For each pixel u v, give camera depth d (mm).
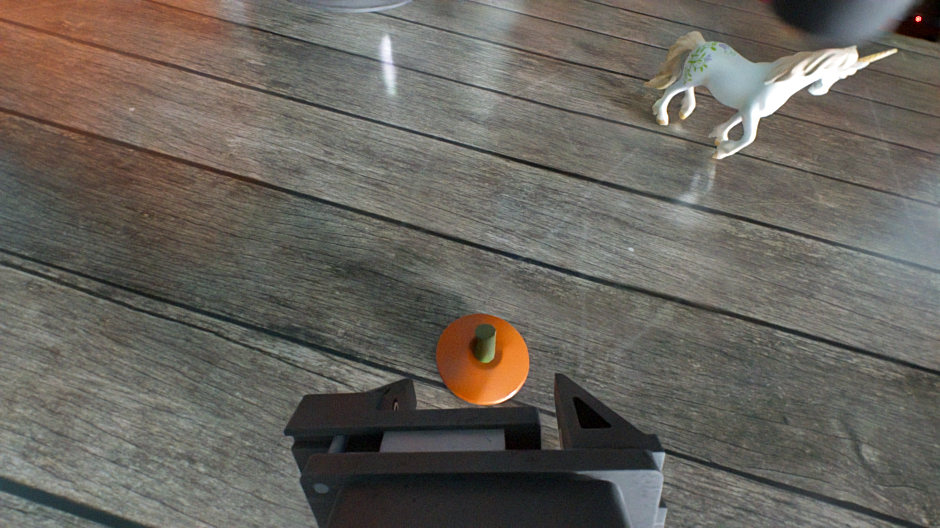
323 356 211
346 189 280
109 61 329
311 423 131
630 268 269
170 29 365
